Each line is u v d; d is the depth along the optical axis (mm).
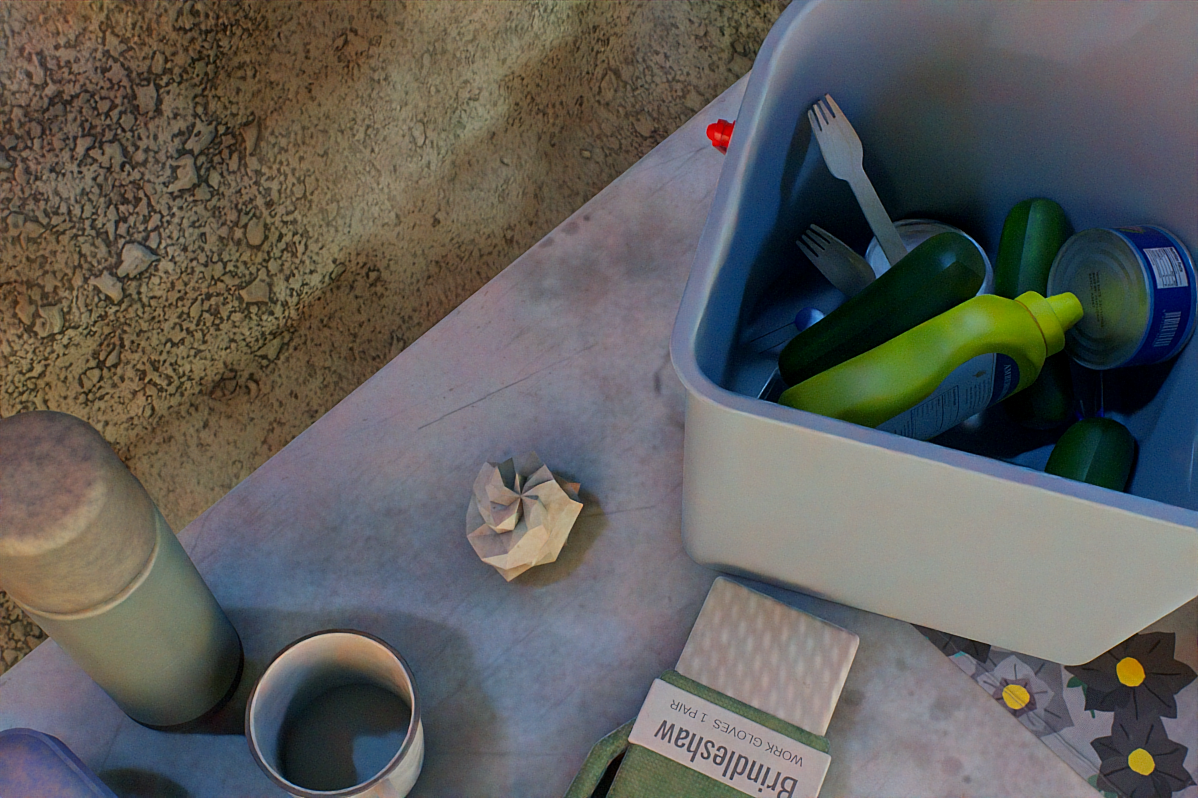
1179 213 817
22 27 1184
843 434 602
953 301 820
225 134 1340
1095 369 831
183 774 785
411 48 1462
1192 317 804
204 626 728
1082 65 811
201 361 1411
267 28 1333
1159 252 800
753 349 923
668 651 827
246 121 1351
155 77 1268
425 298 1562
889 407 790
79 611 629
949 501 649
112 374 1356
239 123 1345
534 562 826
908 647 832
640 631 833
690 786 761
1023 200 889
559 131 1661
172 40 1265
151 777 784
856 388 789
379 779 706
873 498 672
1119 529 623
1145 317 792
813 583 818
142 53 1252
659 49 1744
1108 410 907
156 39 1256
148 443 1409
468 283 1596
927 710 814
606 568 852
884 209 856
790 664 796
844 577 792
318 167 1423
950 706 815
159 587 657
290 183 1401
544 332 933
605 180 1705
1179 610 846
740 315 890
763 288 932
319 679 788
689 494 760
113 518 595
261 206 1390
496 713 806
